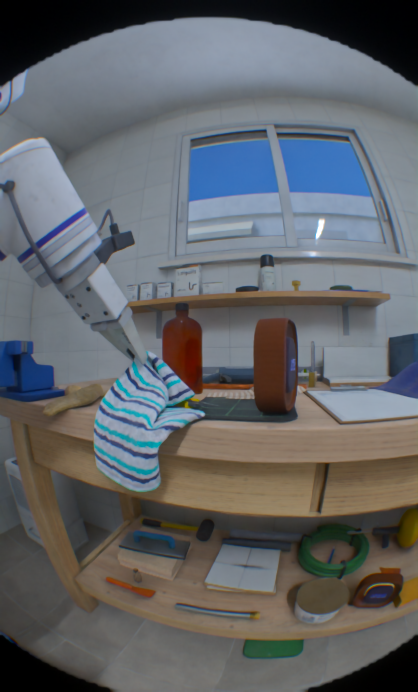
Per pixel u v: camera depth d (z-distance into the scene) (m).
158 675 0.251
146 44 0.369
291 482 0.356
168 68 0.617
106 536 1.082
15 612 0.327
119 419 0.316
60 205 0.193
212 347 0.969
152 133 1.034
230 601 0.506
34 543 0.851
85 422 0.383
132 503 0.963
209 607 0.482
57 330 1.177
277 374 0.331
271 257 0.829
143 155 1.046
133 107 0.920
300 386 0.639
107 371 1.092
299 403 0.459
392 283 0.780
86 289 0.271
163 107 0.962
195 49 0.466
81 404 0.416
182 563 0.695
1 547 0.702
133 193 1.056
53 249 0.209
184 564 0.691
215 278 0.960
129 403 0.337
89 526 1.144
